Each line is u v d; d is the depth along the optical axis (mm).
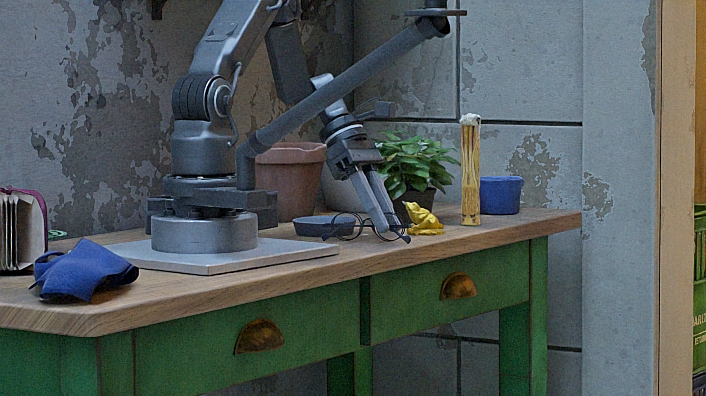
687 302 3148
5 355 2167
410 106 3280
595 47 3043
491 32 3172
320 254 2428
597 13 3035
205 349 2226
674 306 3099
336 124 2601
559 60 3103
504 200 2960
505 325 3005
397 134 3301
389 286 2592
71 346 2075
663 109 3018
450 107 3233
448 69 3228
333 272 2386
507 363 3009
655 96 2991
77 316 1985
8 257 2278
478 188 2813
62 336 2082
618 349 3067
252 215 2424
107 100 2757
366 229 2772
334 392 3215
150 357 2135
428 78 3253
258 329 2299
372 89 3323
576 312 3126
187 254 2364
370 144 2634
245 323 2296
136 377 2115
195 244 2365
